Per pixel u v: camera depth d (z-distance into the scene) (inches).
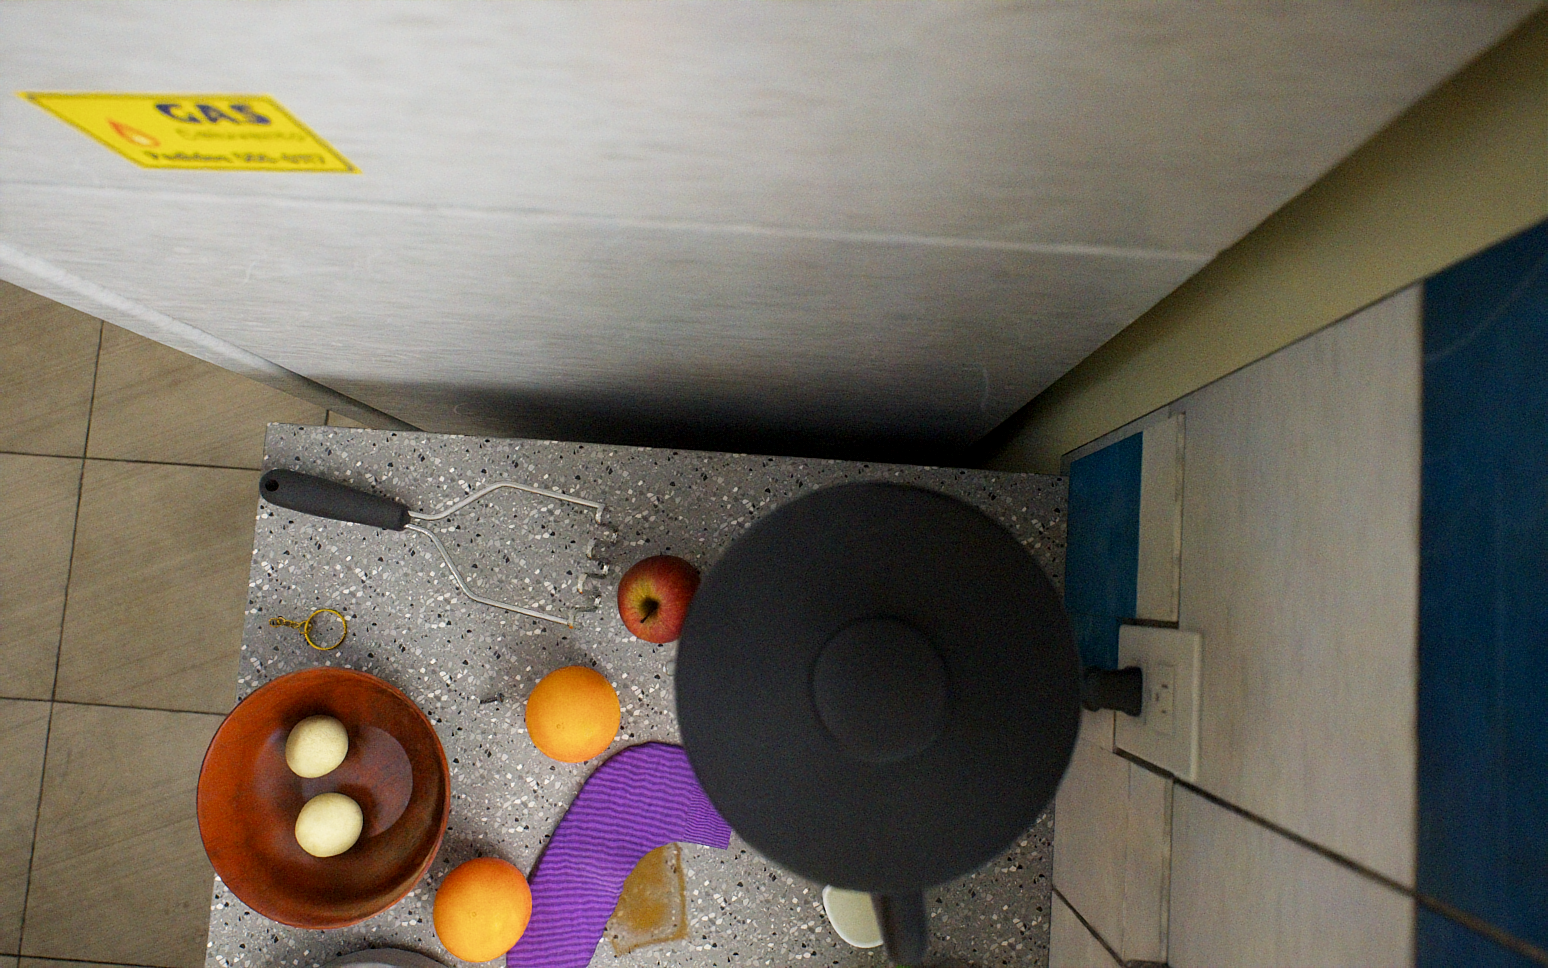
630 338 23.80
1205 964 18.18
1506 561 11.28
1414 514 13.02
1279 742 16.07
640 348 24.75
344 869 27.76
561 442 29.35
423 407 36.35
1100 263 16.43
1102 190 13.60
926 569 14.31
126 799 64.02
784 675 14.21
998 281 17.71
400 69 11.66
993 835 14.00
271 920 28.34
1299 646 15.65
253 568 29.25
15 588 65.43
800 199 14.66
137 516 65.64
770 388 28.50
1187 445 20.63
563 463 29.27
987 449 42.24
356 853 27.98
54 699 64.71
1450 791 11.95
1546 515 10.73
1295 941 15.19
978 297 18.72
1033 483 28.84
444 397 33.90
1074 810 26.18
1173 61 10.33
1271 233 17.70
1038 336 21.09
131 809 63.95
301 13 10.61
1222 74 10.51
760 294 19.52
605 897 27.87
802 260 17.35
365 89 12.21
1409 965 12.53
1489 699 11.41
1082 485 27.41
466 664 28.83
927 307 19.58
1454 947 11.71
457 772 28.56
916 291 18.62
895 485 14.52
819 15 9.97
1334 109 11.05
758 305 20.28
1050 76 10.79
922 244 16.17
